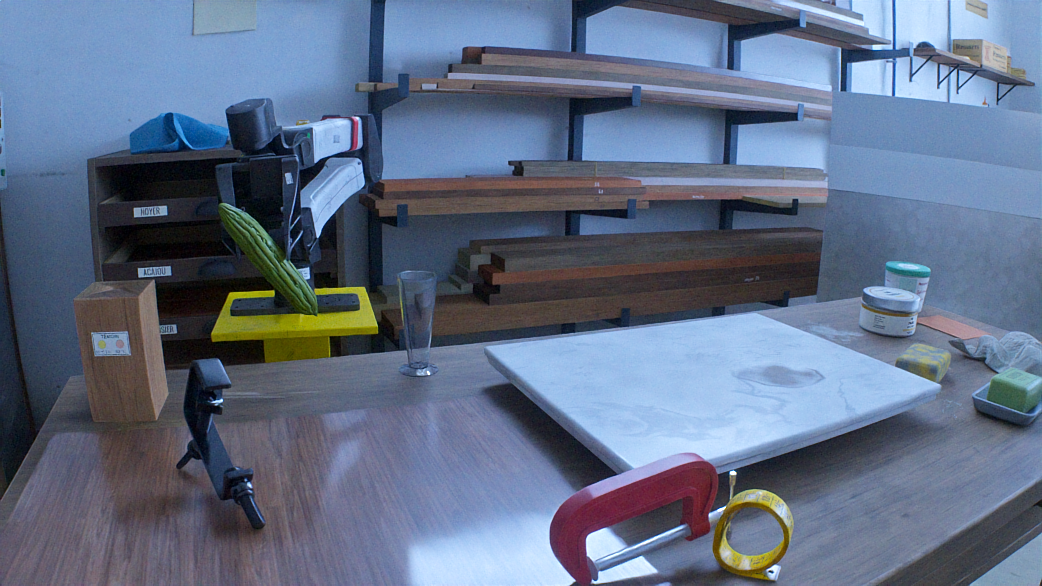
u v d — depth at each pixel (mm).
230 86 1966
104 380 628
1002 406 676
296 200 816
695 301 2319
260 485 551
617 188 2127
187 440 618
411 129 2233
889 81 3106
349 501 540
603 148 2530
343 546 476
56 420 622
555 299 2112
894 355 933
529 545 492
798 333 903
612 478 441
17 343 1790
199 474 556
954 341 933
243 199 796
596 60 2220
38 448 556
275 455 608
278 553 457
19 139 1705
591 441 594
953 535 470
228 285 2051
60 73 1720
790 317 1136
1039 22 3363
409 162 2255
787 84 2567
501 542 495
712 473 463
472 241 2273
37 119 1718
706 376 741
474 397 773
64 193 1808
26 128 1708
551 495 566
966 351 910
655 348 835
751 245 2401
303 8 2000
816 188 2758
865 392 686
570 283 2125
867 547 470
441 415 721
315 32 2035
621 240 2395
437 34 2194
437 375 843
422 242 2333
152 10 1802
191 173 1963
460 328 1994
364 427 682
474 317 2005
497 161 2378
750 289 2413
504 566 464
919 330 1060
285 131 928
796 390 698
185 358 1781
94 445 578
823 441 665
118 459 559
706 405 662
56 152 1769
